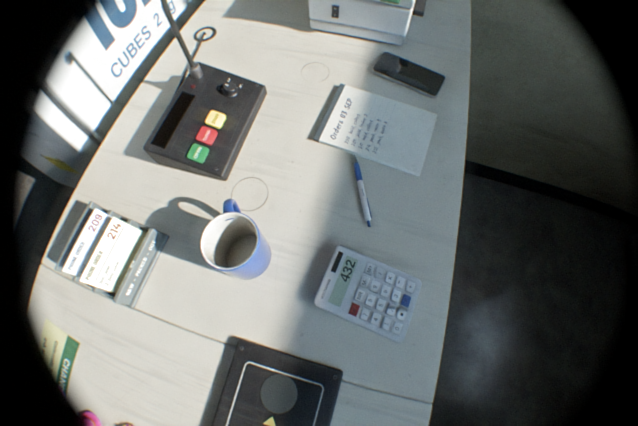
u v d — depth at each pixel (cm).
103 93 67.4
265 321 41.3
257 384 37.0
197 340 40.1
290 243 45.5
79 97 60.5
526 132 116.0
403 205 48.1
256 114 54.3
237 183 49.3
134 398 36.8
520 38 80.9
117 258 40.0
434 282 43.5
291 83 57.7
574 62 79.9
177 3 82.2
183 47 45.3
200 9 67.7
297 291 42.9
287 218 47.1
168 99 56.3
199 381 38.1
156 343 39.8
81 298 41.7
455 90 57.7
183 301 42.1
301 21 65.2
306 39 62.7
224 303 42.1
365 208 46.8
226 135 49.8
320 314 41.7
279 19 65.5
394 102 55.1
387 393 38.1
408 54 61.3
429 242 45.8
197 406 36.9
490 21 79.6
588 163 118.3
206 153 47.4
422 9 56.0
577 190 138.2
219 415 35.4
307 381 37.3
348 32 61.7
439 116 55.0
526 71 90.7
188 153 46.6
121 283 38.7
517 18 75.4
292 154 51.5
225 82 52.8
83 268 38.4
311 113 54.9
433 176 50.2
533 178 142.1
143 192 48.6
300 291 42.9
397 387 38.3
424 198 48.6
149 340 39.9
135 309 41.7
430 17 66.8
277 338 40.5
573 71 83.0
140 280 42.0
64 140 63.2
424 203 48.3
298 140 52.6
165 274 43.5
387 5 53.7
